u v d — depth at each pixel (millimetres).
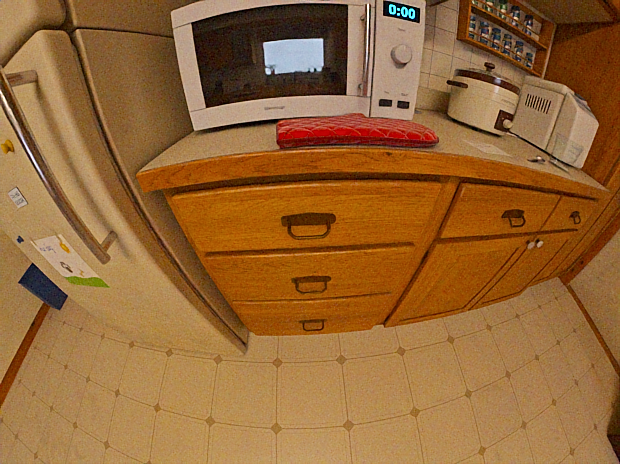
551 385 497
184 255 467
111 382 650
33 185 175
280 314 685
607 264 562
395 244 480
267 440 588
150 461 418
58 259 327
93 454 332
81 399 514
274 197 357
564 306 807
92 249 225
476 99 425
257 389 754
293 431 621
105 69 166
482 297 767
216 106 371
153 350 839
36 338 656
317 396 733
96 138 191
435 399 660
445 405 629
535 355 659
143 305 479
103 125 203
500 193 356
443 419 584
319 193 355
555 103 354
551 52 370
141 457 418
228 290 567
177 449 498
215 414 652
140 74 248
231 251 480
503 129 431
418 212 392
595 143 334
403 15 242
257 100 373
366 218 399
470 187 349
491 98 390
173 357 828
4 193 158
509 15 337
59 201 159
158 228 368
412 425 595
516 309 904
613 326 440
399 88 357
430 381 727
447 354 807
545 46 344
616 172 276
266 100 374
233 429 612
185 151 328
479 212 396
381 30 271
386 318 824
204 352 811
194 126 394
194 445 529
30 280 648
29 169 153
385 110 394
